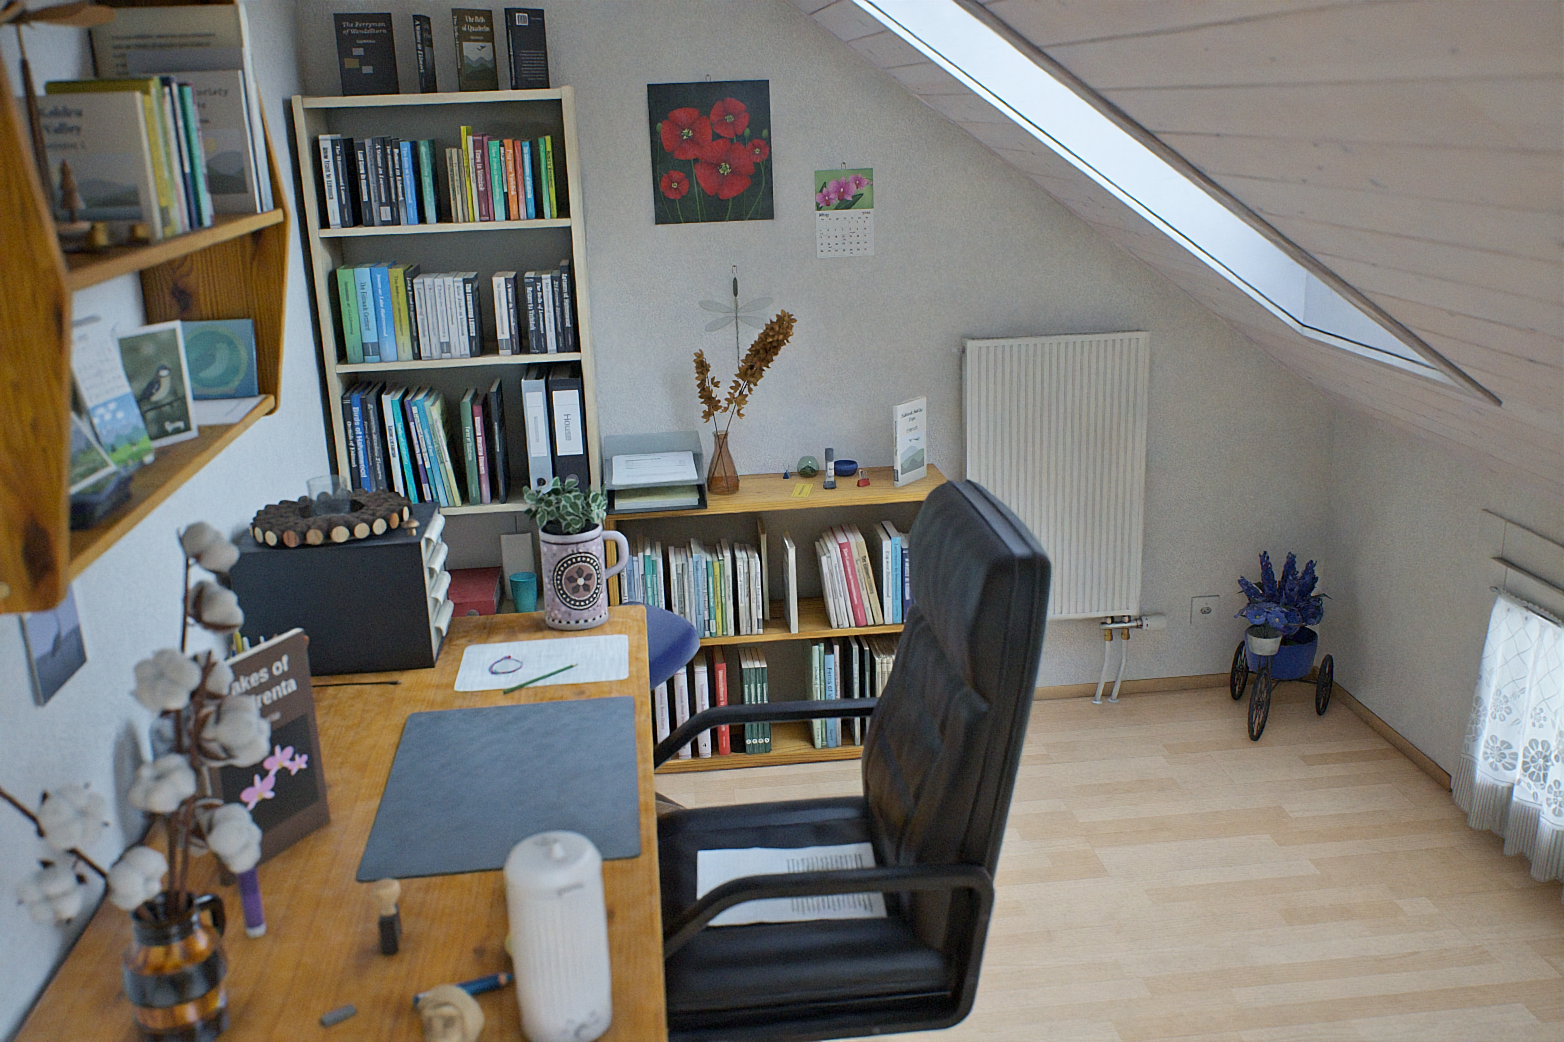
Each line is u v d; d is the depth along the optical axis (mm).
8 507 1411
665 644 3335
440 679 2603
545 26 3582
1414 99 1432
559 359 3530
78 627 1924
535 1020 1564
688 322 3828
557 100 3611
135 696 1402
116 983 1720
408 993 1679
